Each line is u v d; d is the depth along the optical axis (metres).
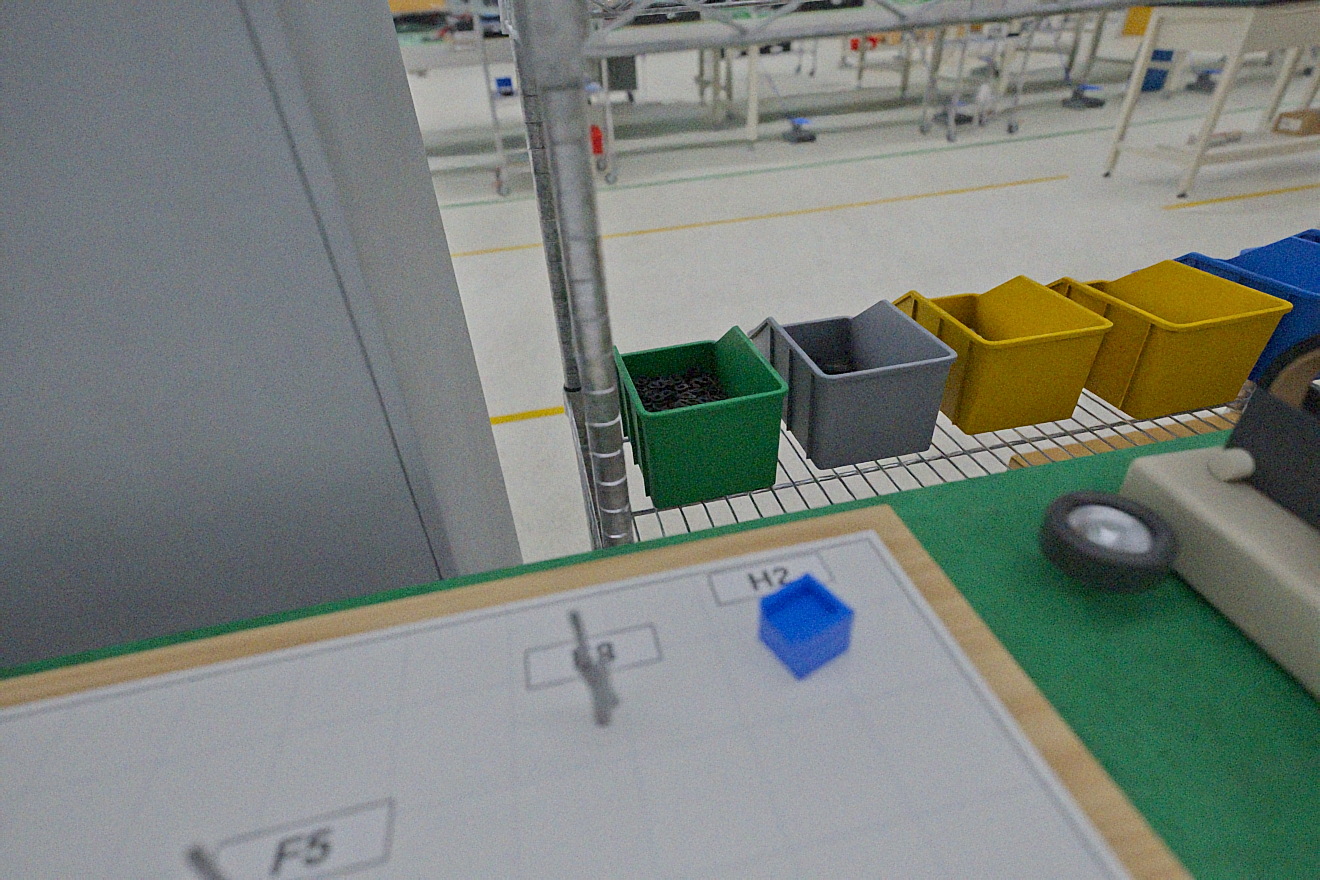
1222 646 0.349
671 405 0.793
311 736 0.301
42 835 0.274
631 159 4.860
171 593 0.446
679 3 4.300
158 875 0.258
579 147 0.359
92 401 0.369
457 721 0.303
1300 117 3.370
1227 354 0.747
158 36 0.294
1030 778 0.268
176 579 0.441
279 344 0.374
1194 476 0.383
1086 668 0.342
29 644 0.444
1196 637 0.354
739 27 0.343
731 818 0.261
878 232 3.213
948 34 8.005
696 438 0.651
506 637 0.340
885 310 0.799
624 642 0.333
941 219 3.314
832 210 3.550
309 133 0.324
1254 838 0.275
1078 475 0.467
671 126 5.850
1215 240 2.850
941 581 0.355
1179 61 5.236
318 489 0.428
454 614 0.355
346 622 0.355
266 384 0.384
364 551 0.461
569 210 0.376
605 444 0.465
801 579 0.324
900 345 0.777
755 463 0.689
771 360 0.805
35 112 0.299
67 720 0.317
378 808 0.273
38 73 0.292
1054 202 3.421
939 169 4.102
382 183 0.457
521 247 3.341
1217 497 0.368
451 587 0.413
